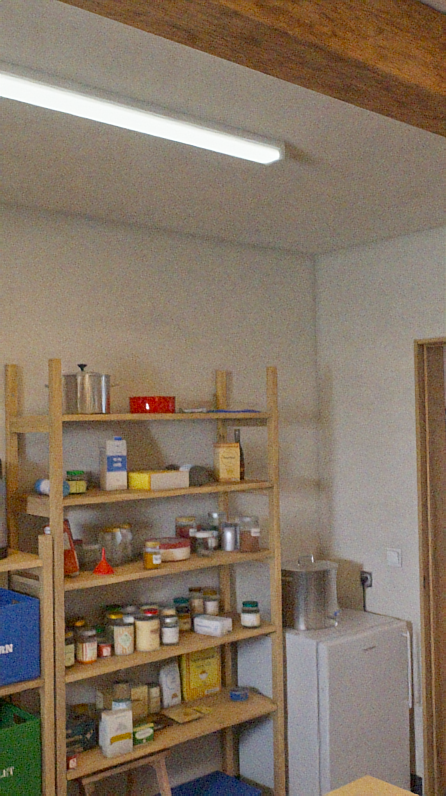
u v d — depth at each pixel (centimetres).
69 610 335.7
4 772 277.3
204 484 349.5
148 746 314.0
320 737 350.4
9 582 316.2
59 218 338.5
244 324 403.0
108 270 353.1
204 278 387.5
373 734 363.9
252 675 381.0
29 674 284.3
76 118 233.7
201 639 337.1
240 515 397.3
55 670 289.1
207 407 386.1
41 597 287.7
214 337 390.3
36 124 237.8
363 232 385.5
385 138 255.1
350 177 296.2
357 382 414.6
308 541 427.1
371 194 319.5
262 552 355.1
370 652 364.3
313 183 303.0
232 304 398.3
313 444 431.8
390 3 163.6
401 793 223.6
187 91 215.8
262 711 351.2
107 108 214.2
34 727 284.9
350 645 355.9
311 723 352.7
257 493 367.9
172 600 369.5
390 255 399.4
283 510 416.1
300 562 384.6
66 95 206.3
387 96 174.6
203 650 368.8
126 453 356.0
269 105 226.4
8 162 272.3
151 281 367.6
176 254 377.2
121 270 357.4
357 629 369.0
